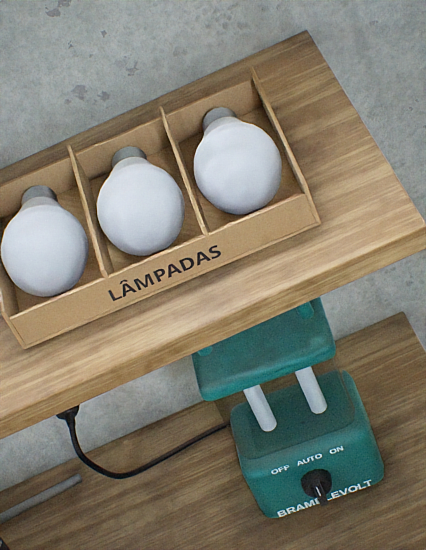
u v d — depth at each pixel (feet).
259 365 3.574
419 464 3.956
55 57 3.494
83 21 3.452
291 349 3.573
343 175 3.212
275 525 3.975
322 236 3.103
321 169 3.250
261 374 3.570
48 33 3.448
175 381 4.300
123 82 3.590
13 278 3.145
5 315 3.091
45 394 3.054
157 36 3.532
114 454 4.342
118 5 3.449
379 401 4.149
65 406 3.082
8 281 3.259
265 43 3.627
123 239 3.112
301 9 3.591
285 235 3.129
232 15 3.550
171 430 4.333
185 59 3.595
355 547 3.843
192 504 4.118
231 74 3.599
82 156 3.427
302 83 3.482
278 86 3.505
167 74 3.609
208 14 3.530
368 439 3.817
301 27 3.625
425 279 4.304
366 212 3.109
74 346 3.123
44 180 3.447
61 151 3.614
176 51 3.573
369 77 3.778
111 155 3.444
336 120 3.348
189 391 4.343
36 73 3.509
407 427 4.054
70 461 4.381
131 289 3.123
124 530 4.135
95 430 4.343
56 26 3.441
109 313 3.158
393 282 4.277
